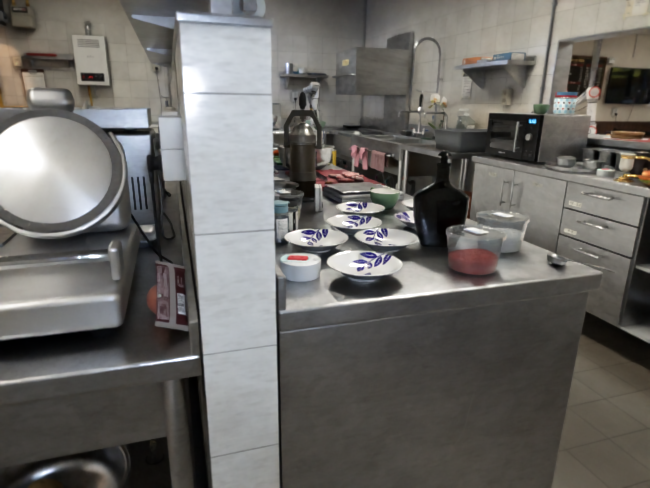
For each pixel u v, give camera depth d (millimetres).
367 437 921
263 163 699
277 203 1119
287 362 816
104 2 5314
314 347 824
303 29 6056
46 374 697
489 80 3956
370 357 868
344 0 6111
